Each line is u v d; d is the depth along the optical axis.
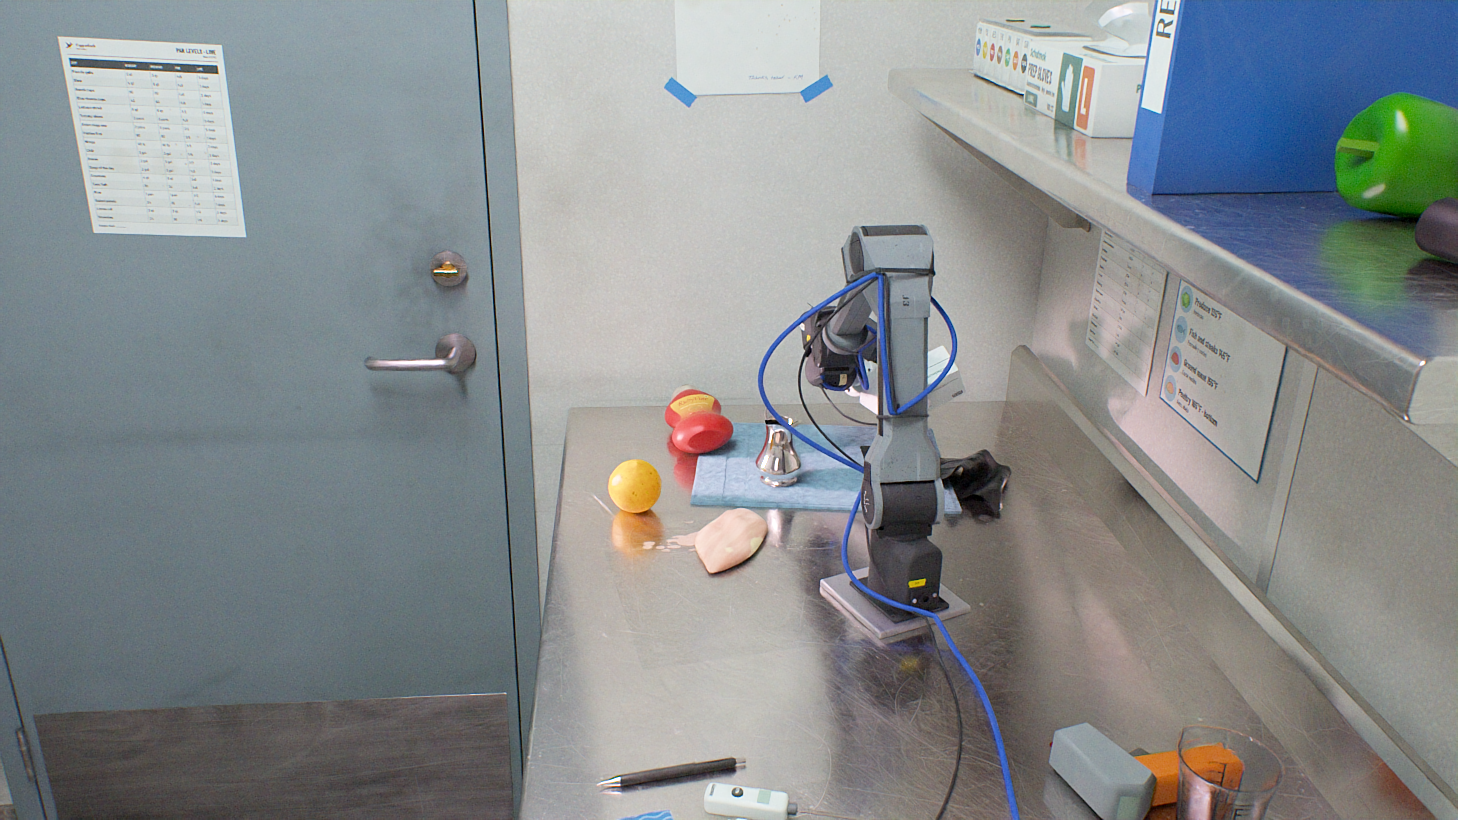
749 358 1.932
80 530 1.938
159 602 2.002
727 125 1.781
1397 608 1.044
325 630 2.053
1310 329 0.648
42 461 1.886
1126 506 1.486
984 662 1.257
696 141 1.786
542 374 1.910
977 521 1.555
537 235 1.820
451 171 1.765
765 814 1.022
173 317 1.814
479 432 1.934
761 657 1.255
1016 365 1.900
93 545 1.950
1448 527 0.979
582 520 1.534
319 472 1.936
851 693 1.200
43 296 1.785
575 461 1.701
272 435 1.903
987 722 1.162
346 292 1.823
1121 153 1.063
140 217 1.751
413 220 1.788
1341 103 0.890
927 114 1.466
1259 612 1.189
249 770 2.150
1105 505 1.552
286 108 1.710
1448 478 0.977
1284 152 0.899
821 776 1.083
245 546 1.976
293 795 2.180
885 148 1.816
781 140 1.797
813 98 1.774
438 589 2.042
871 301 1.290
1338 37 0.870
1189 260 0.785
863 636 1.297
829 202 1.841
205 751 2.125
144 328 1.817
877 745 1.125
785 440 1.605
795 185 1.826
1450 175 0.793
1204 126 0.882
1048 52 1.267
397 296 1.832
